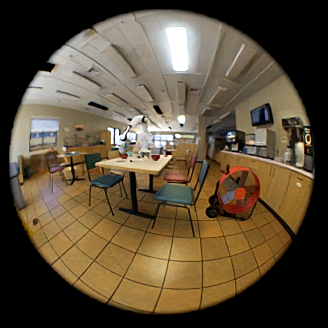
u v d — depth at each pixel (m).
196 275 0.328
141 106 4.400
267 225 0.521
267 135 1.134
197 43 0.635
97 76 1.492
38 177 1.233
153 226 0.948
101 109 4.128
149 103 4.040
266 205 0.889
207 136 12.351
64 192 1.233
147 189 1.911
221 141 5.943
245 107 2.213
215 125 7.007
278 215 0.476
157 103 4.039
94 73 1.307
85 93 2.136
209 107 3.784
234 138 2.531
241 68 0.786
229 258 0.396
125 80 2.038
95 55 0.694
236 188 1.027
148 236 0.825
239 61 0.618
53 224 0.439
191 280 0.284
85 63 0.786
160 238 0.807
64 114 2.565
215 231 0.827
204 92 2.571
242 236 0.602
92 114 4.511
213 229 0.867
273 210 0.652
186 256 0.561
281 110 0.613
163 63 1.420
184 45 0.729
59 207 0.792
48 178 1.490
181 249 0.653
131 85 2.389
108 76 1.659
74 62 0.532
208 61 1.087
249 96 1.743
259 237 0.436
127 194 1.715
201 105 3.750
